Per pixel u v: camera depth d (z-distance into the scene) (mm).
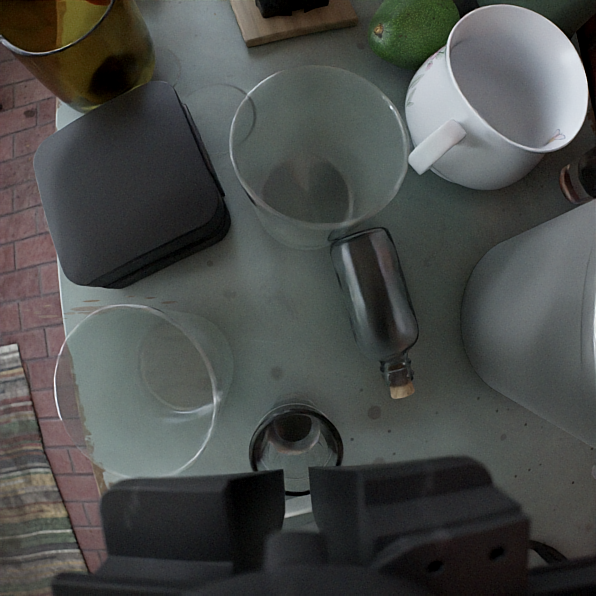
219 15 230
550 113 179
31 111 1059
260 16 222
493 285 193
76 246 178
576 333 115
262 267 233
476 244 237
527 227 238
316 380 235
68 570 1072
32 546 1070
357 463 236
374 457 236
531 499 241
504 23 159
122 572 58
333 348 235
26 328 1071
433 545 50
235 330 233
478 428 238
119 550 63
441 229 236
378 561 52
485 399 238
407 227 236
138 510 64
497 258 203
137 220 178
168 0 229
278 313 234
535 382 150
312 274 234
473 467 64
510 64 188
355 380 235
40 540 1071
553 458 241
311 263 234
